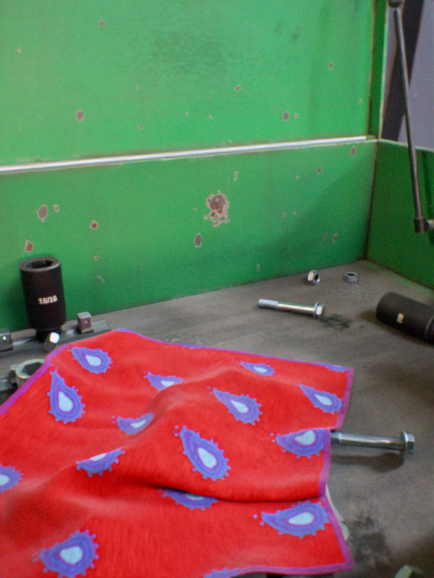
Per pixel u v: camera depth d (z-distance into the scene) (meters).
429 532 0.355
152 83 0.622
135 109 0.622
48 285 0.541
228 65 0.658
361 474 0.403
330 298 0.685
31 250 0.581
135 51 0.604
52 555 0.325
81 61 0.582
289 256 0.744
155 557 0.333
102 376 0.510
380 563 0.334
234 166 0.658
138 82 0.615
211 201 0.660
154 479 0.374
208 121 0.666
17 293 0.590
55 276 0.544
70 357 0.515
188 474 0.376
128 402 0.478
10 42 0.547
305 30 0.691
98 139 0.612
